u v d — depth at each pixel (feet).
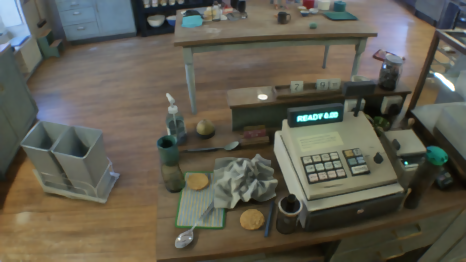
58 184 6.791
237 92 4.024
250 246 2.788
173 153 3.521
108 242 5.970
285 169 3.331
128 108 9.808
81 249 5.801
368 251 3.498
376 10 18.304
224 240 2.845
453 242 4.173
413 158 3.140
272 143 3.921
